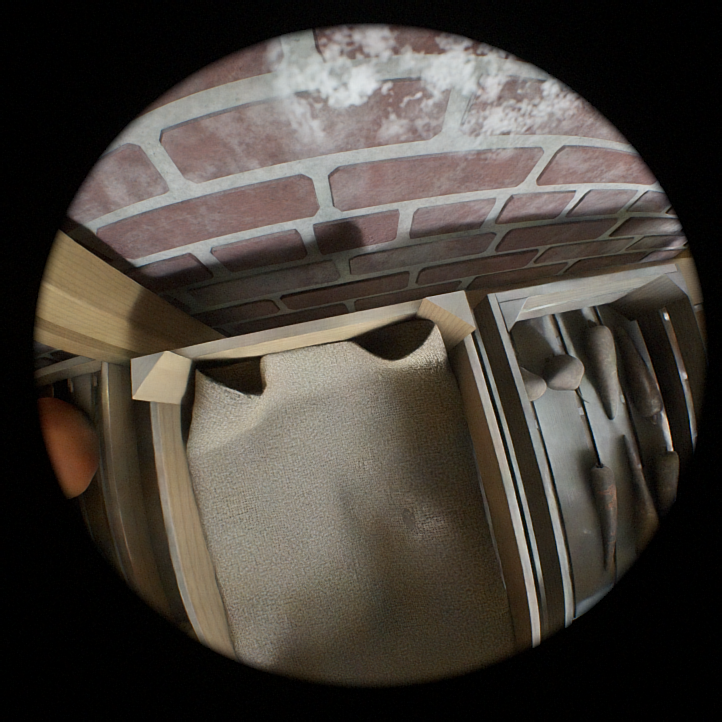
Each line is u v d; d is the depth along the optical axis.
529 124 0.222
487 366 0.314
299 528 0.275
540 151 0.257
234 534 0.261
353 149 0.225
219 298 0.415
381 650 0.252
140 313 0.260
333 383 0.308
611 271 0.403
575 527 0.321
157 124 0.162
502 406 0.291
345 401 0.309
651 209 0.384
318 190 0.265
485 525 0.263
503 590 0.243
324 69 0.160
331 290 0.465
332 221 0.311
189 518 0.234
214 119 0.172
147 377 0.206
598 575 0.306
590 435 0.351
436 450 0.284
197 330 0.368
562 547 0.225
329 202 0.284
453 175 0.275
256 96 0.167
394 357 0.295
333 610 0.261
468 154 0.251
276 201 0.263
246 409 0.243
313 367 0.298
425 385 0.289
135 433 0.399
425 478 0.277
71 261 0.180
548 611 0.243
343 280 0.450
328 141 0.212
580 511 0.325
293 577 0.268
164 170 0.201
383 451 0.297
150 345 0.298
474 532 0.261
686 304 0.284
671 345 0.319
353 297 0.510
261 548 0.267
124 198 0.208
